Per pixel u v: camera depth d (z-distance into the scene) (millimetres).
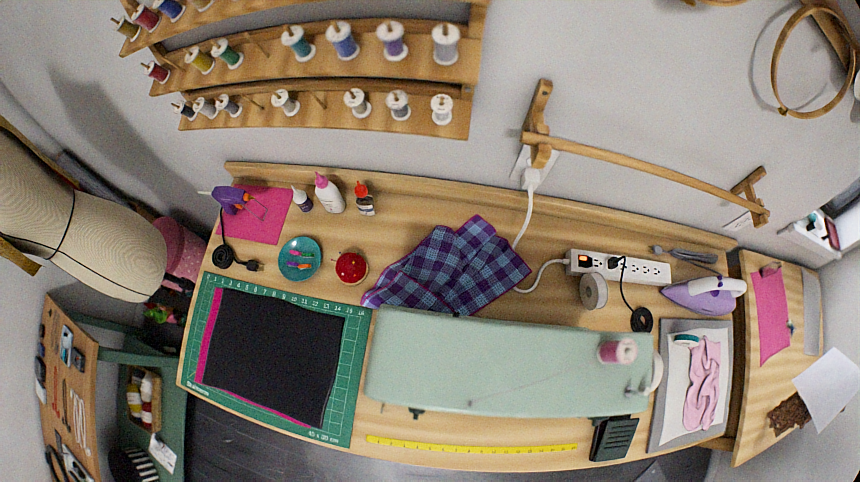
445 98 358
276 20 307
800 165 258
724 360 509
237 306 595
